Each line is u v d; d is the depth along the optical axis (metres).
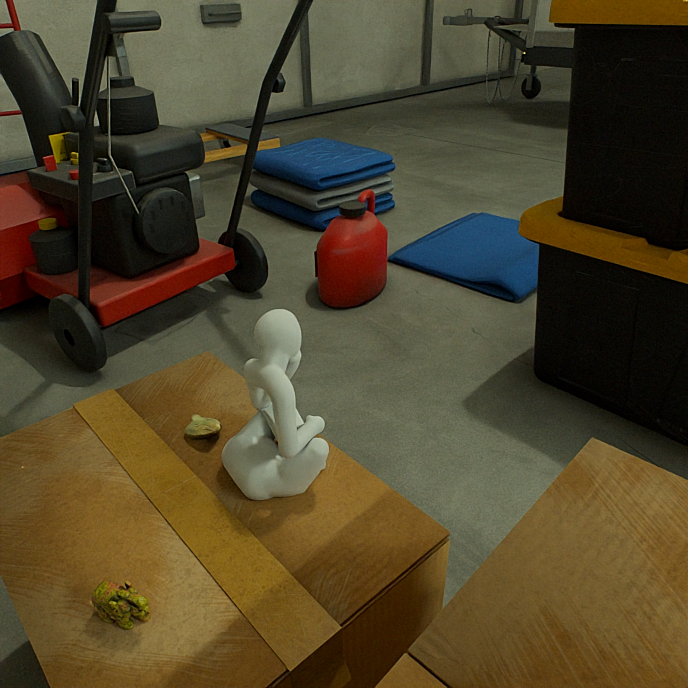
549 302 1.117
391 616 0.486
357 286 1.496
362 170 2.034
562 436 1.077
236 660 0.411
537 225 1.036
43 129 1.383
